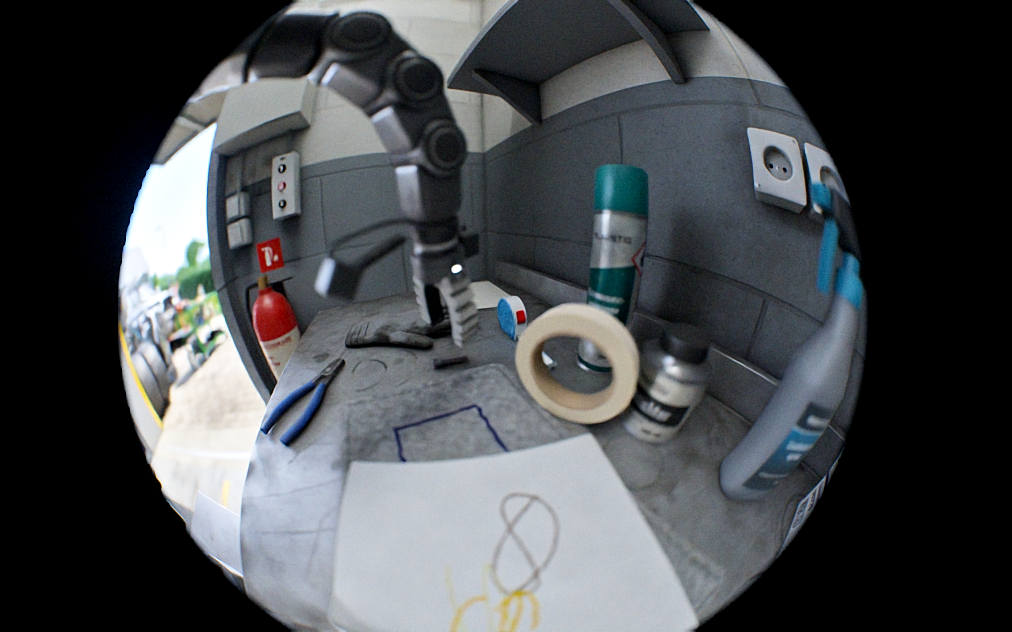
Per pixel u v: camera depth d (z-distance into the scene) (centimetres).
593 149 31.4
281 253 49.3
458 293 20.3
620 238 19.7
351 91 7.4
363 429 18.2
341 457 14.8
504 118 50.8
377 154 52.7
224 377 120.1
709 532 5.7
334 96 36.0
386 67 6.6
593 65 21.4
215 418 73.7
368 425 18.8
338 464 14.4
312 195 48.3
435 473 14.8
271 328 43.3
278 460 12.5
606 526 9.7
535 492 13.2
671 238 24.8
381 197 59.1
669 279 26.7
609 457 15.6
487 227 76.9
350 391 23.7
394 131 10.7
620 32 10.5
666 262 26.5
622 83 19.6
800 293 8.2
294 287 55.2
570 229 43.0
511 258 66.9
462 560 8.4
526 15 11.5
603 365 25.7
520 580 7.0
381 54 5.6
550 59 23.7
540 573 7.3
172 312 112.6
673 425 14.4
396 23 26.2
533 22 13.1
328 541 7.6
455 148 12.9
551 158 41.4
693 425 16.2
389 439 17.6
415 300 53.7
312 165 44.2
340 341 35.0
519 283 58.3
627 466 14.4
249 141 24.9
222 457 51.1
